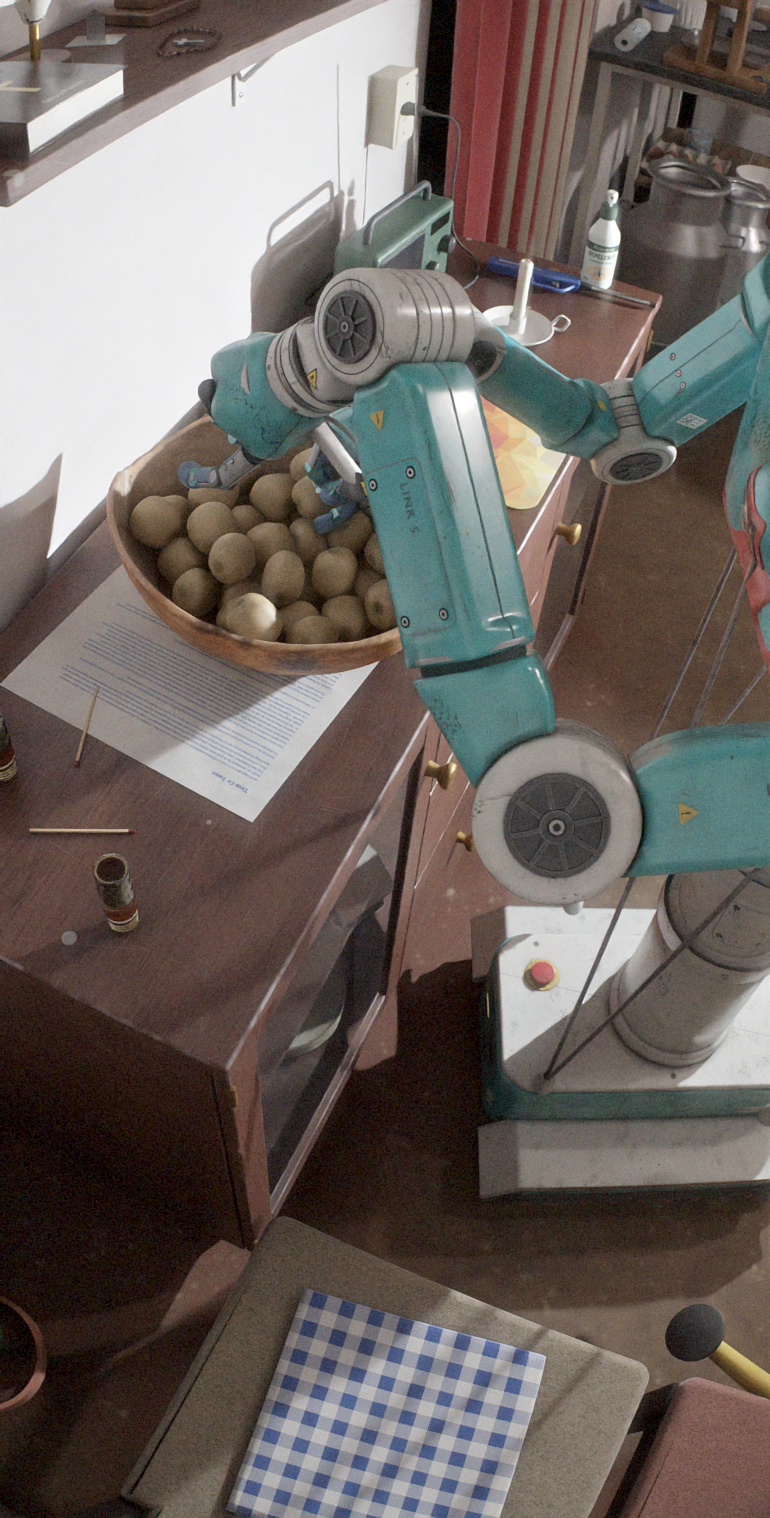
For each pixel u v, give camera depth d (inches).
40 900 37.43
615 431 44.97
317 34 47.95
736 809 23.82
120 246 42.30
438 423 23.62
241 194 49.18
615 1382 40.62
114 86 26.24
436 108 99.05
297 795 40.49
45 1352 51.55
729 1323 58.43
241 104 45.24
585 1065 58.10
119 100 26.66
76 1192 61.72
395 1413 39.53
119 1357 56.12
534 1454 38.77
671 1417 39.86
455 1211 62.38
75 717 42.05
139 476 44.74
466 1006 70.16
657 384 43.71
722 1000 52.13
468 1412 39.63
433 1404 39.80
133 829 39.14
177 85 27.74
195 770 40.89
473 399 24.33
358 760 41.52
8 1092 53.20
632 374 65.78
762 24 105.92
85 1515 31.41
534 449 52.78
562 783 24.01
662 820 24.13
